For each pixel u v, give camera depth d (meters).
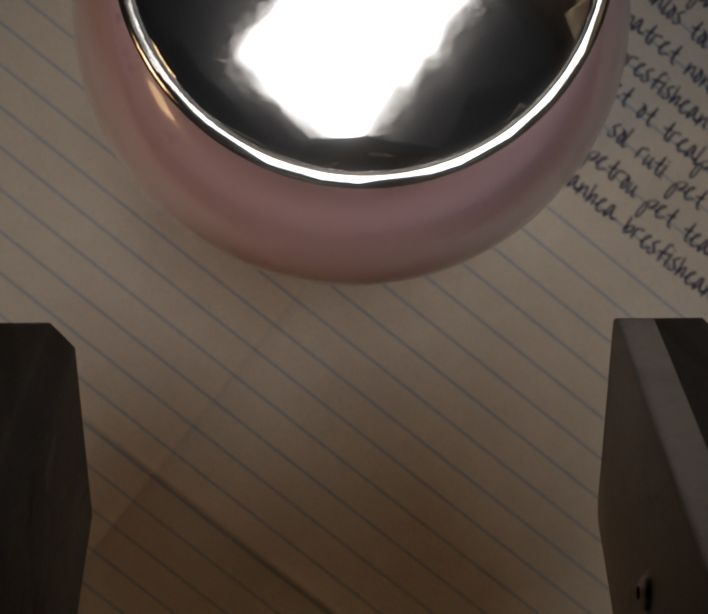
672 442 0.117
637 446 0.126
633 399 0.128
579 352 0.348
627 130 0.346
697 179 0.347
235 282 0.346
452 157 0.156
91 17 0.196
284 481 0.349
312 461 0.349
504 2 0.153
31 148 0.343
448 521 0.350
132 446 0.347
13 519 0.111
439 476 0.349
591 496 0.350
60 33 0.342
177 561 0.349
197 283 0.346
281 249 0.200
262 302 0.346
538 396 0.349
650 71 0.345
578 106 0.195
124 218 0.344
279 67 0.153
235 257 0.210
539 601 0.352
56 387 0.129
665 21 0.345
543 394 0.349
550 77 0.154
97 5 0.194
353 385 0.348
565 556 0.351
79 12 0.201
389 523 0.350
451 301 0.347
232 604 0.350
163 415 0.347
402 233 0.195
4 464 0.115
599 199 0.347
